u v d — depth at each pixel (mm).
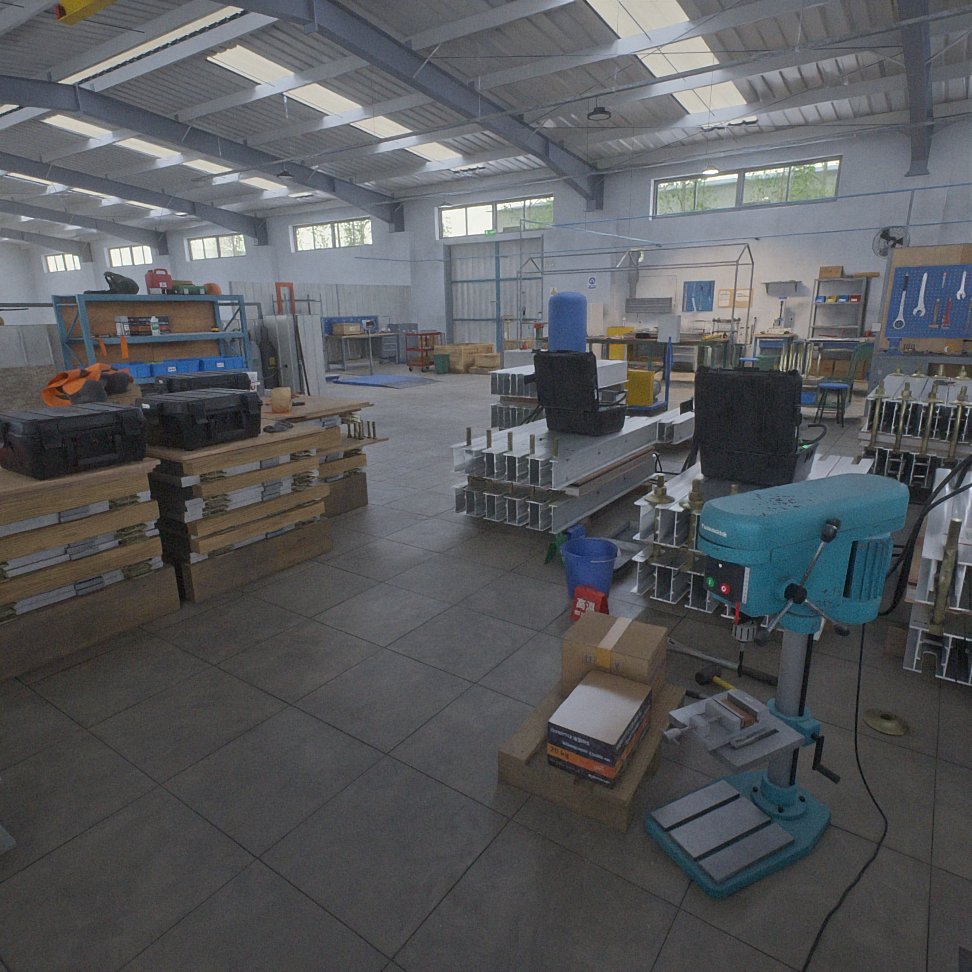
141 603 3041
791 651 1722
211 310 7488
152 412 3129
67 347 6253
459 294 17530
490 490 4220
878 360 7368
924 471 5088
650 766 2030
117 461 2861
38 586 2671
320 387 8289
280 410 4260
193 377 4161
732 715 1642
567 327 8908
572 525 3804
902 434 4722
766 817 1807
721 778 1974
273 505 3540
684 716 1737
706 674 2490
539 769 1927
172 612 3177
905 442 4854
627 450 4715
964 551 2352
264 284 14044
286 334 7992
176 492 3329
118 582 2970
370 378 12965
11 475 2738
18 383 6105
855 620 1732
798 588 1494
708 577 1561
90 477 2746
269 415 4171
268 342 8032
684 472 3496
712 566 1552
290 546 3698
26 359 6161
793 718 1755
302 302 14918
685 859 1692
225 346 7802
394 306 17365
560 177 12914
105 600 2903
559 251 14926
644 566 3095
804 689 1737
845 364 10097
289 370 8122
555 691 2277
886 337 7830
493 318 17080
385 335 16135
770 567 1508
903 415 4771
